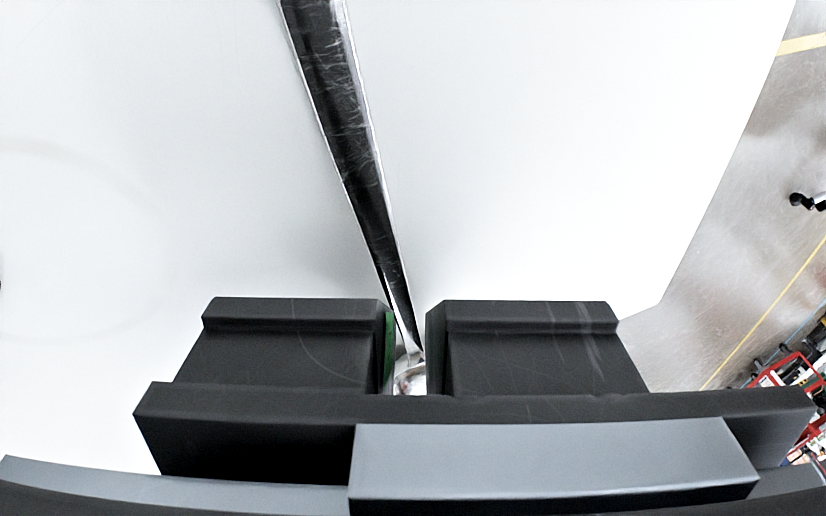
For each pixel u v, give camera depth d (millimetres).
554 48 108
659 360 2873
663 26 113
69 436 151
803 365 4553
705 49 123
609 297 213
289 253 125
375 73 97
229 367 58
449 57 100
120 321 122
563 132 128
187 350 139
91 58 76
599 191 153
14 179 85
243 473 51
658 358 2833
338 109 97
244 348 61
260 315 64
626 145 141
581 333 65
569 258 177
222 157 99
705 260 2034
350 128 100
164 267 114
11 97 74
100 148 88
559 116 123
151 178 96
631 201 164
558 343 63
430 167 121
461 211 137
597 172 146
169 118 89
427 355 131
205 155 97
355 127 100
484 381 56
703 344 3009
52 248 99
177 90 85
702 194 178
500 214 144
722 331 2969
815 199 1823
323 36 86
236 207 109
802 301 3315
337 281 140
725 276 2272
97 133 85
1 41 67
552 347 62
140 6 73
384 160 114
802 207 2045
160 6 74
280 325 64
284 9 79
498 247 156
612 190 155
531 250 164
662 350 2745
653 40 115
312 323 64
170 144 93
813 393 5449
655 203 170
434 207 132
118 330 124
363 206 112
